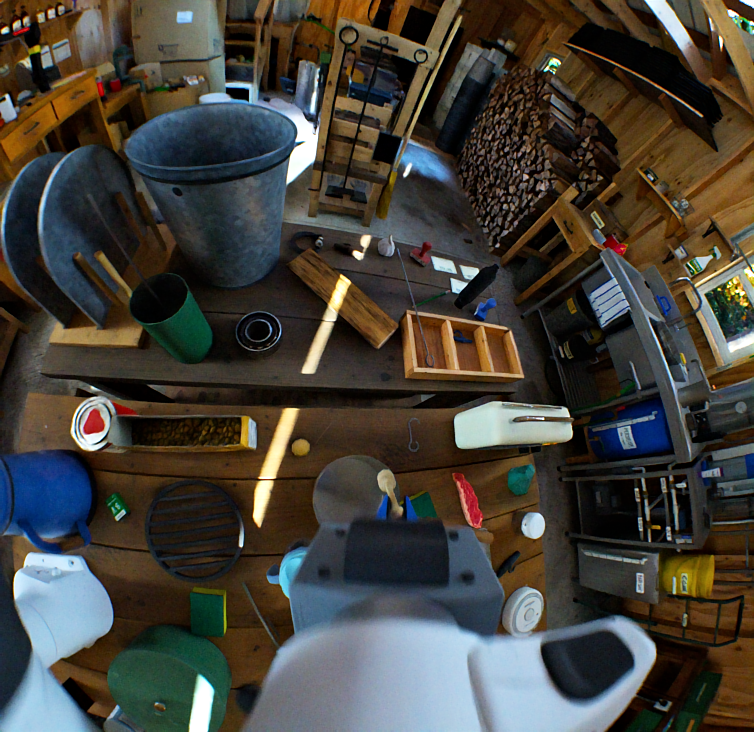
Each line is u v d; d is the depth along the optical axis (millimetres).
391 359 611
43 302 273
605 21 741
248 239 421
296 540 389
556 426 471
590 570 1193
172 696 161
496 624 78
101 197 289
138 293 315
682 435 830
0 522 110
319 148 1185
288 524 395
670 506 1041
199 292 509
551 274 1672
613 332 1374
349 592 85
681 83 541
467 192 2514
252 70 1947
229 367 481
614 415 1364
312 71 1464
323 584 88
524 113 1585
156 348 438
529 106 1513
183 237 369
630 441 1208
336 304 568
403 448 512
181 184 259
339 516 421
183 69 1211
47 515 183
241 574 338
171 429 335
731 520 734
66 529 216
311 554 108
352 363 574
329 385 539
